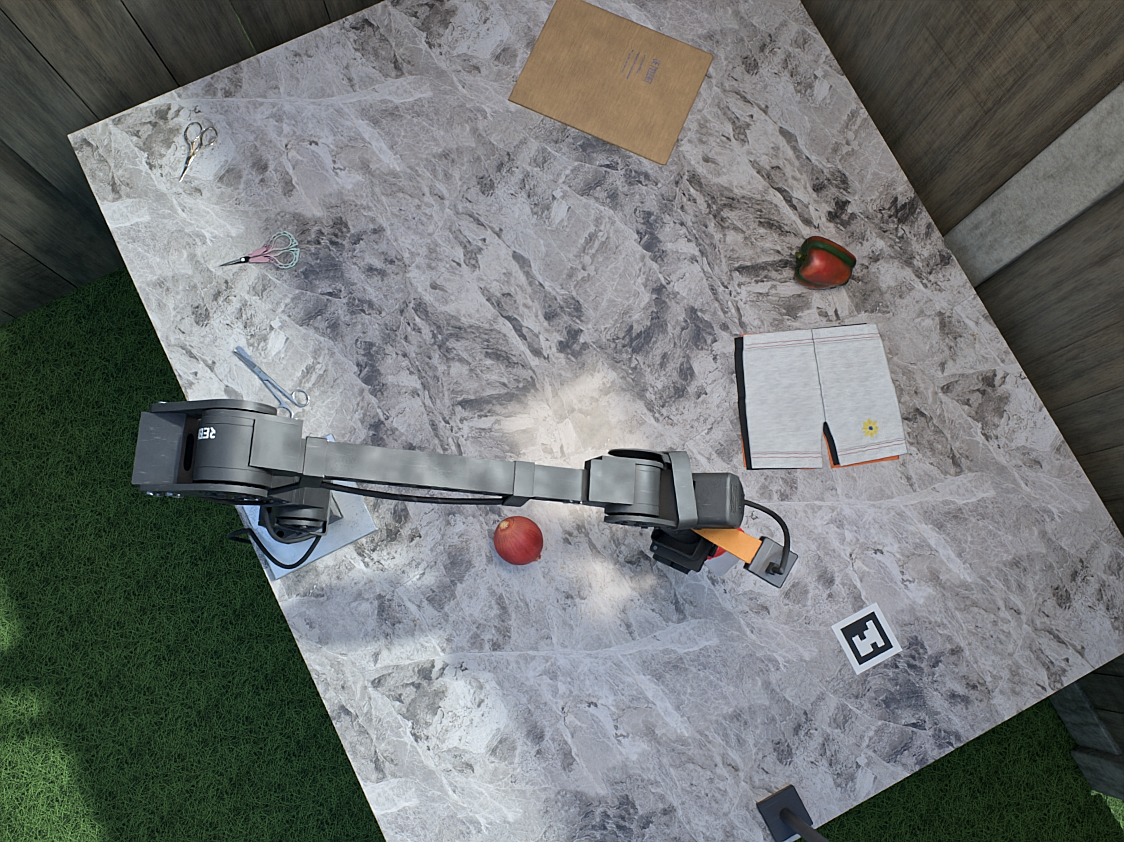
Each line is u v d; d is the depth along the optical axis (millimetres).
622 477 943
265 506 1155
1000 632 1396
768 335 1457
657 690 1362
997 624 1398
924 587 1404
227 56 1701
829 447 1433
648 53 1542
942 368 1467
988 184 1460
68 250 2003
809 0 1653
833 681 1374
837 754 1355
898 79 1532
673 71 1537
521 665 1361
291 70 1516
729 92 1539
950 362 1469
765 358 1450
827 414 1438
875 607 1395
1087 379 1469
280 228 1467
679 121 1522
